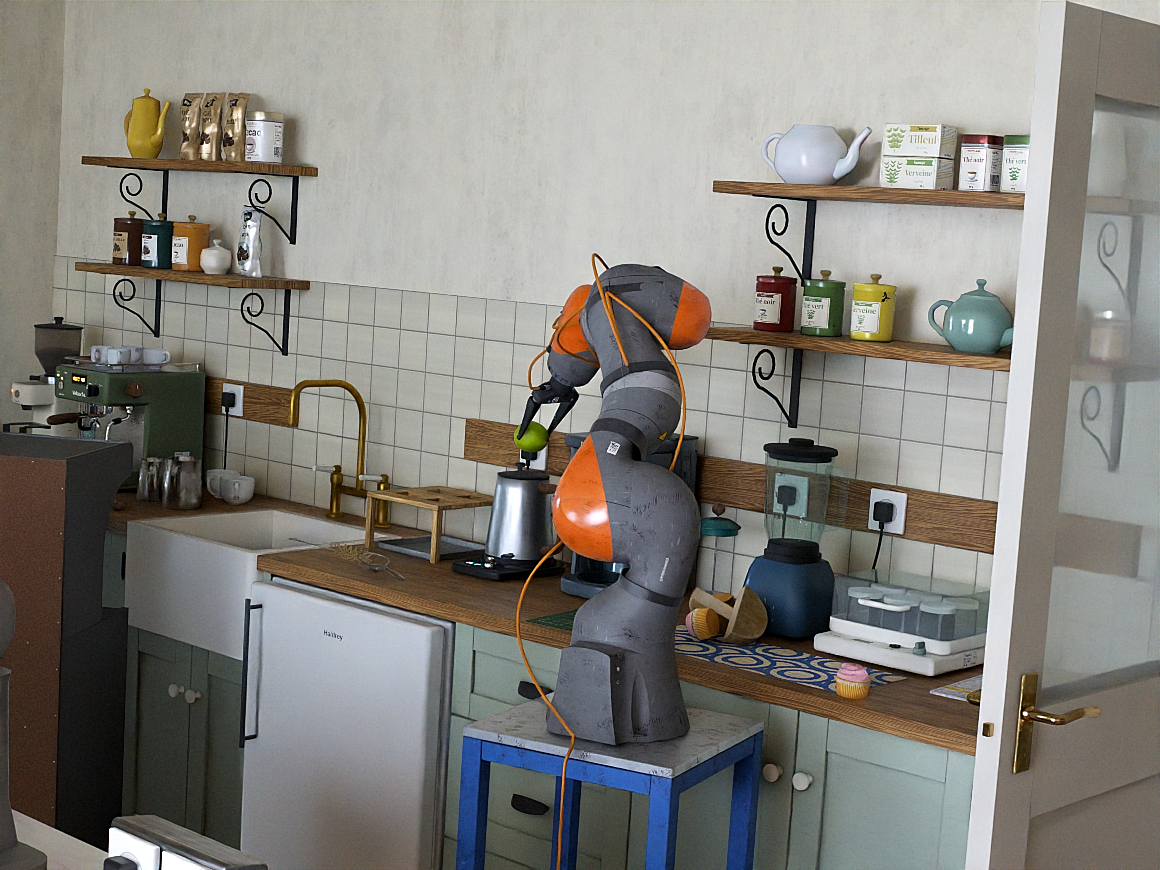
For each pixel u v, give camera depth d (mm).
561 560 4554
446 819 4028
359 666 4090
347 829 4138
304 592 4233
